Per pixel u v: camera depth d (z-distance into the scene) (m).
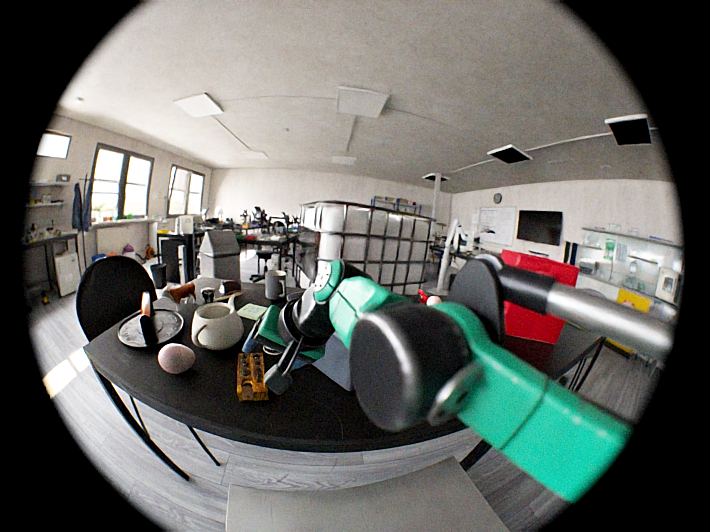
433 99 1.709
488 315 0.080
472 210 5.556
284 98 1.966
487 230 2.783
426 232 1.895
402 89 1.651
